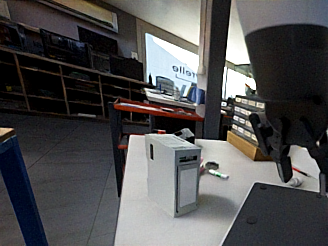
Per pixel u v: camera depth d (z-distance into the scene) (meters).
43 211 0.990
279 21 0.089
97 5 2.537
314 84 0.112
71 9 2.404
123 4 2.533
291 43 0.095
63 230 0.915
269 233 0.221
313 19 0.093
